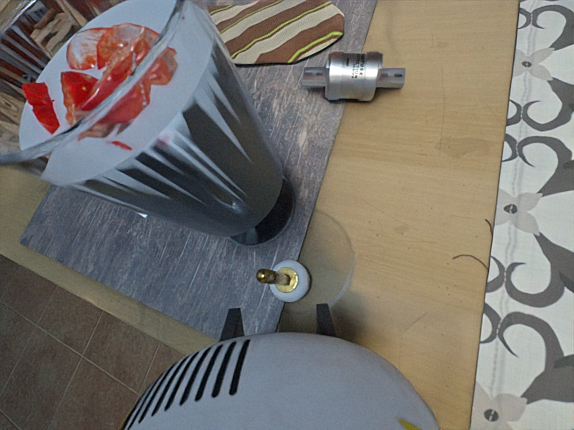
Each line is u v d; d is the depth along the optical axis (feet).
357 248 0.466
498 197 0.427
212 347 0.190
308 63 0.635
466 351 0.375
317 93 0.596
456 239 0.426
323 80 0.527
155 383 0.180
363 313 0.429
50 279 0.654
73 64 0.232
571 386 0.332
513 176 0.431
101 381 2.785
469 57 0.528
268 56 0.652
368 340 0.414
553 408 0.330
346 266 0.461
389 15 0.624
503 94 0.483
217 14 0.753
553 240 0.387
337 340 0.192
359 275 0.450
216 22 0.748
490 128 0.470
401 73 0.508
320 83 0.534
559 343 0.348
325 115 0.570
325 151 0.540
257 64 0.685
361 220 0.481
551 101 0.453
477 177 0.448
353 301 0.439
